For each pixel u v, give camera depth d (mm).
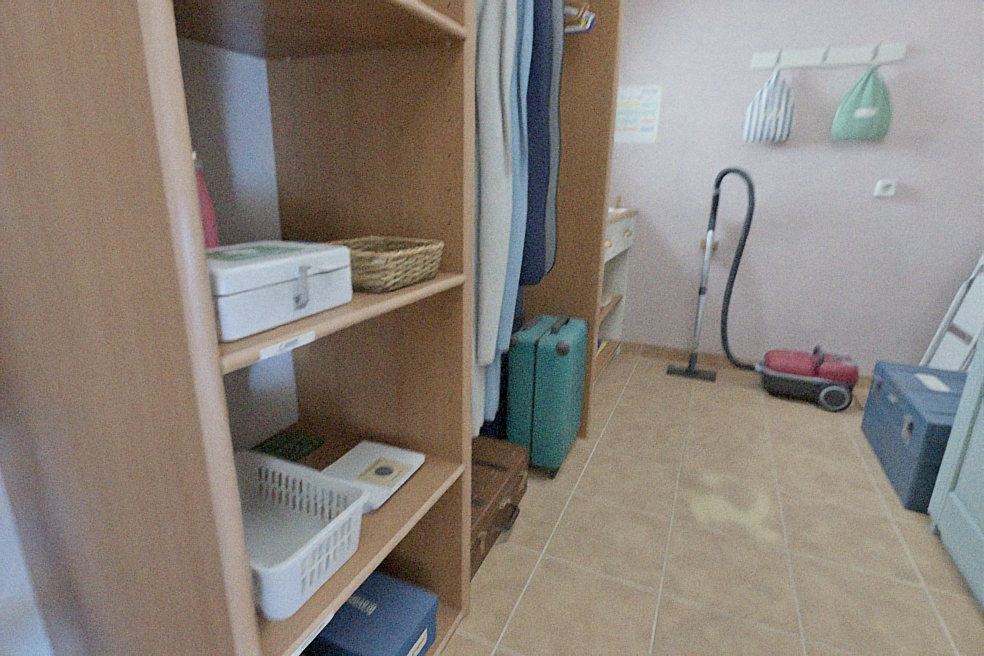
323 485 902
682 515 1668
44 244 561
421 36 889
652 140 2865
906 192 2461
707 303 2959
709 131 2740
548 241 1331
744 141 2685
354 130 1048
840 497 1780
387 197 1055
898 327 2608
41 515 739
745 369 2693
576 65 1803
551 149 1271
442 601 1281
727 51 2618
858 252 2600
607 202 1880
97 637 764
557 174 1290
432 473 1109
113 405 584
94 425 612
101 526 669
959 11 2231
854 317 2677
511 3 955
